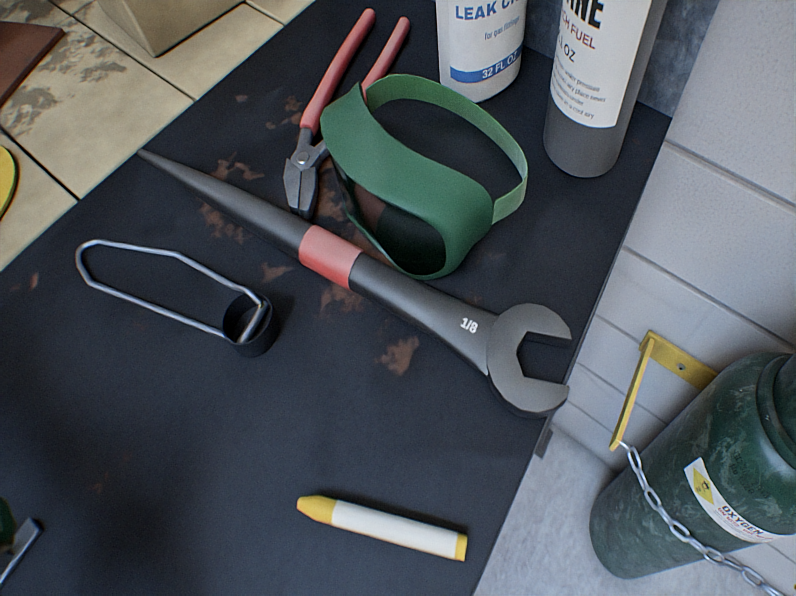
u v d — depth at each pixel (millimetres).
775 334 569
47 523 260
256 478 276
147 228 358
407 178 291
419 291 317
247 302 321
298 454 283
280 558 257
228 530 262
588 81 324
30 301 326
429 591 252
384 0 512
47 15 485
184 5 453
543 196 386
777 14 365
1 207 359
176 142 402
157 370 305
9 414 288
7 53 445
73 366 304
